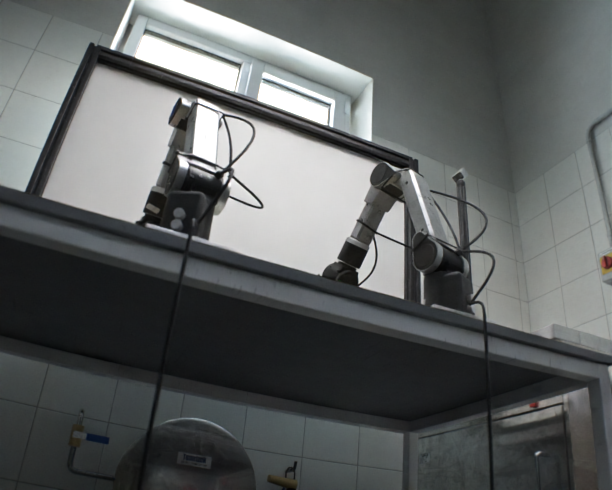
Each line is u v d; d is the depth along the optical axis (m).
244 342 1.049
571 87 2.524
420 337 0.861
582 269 2.181
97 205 1.472
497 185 2.686
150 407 1.553
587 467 1.206
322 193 1.816
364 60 2.651
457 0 3.344
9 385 1.409
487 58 3.184
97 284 0.873
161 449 1.353
